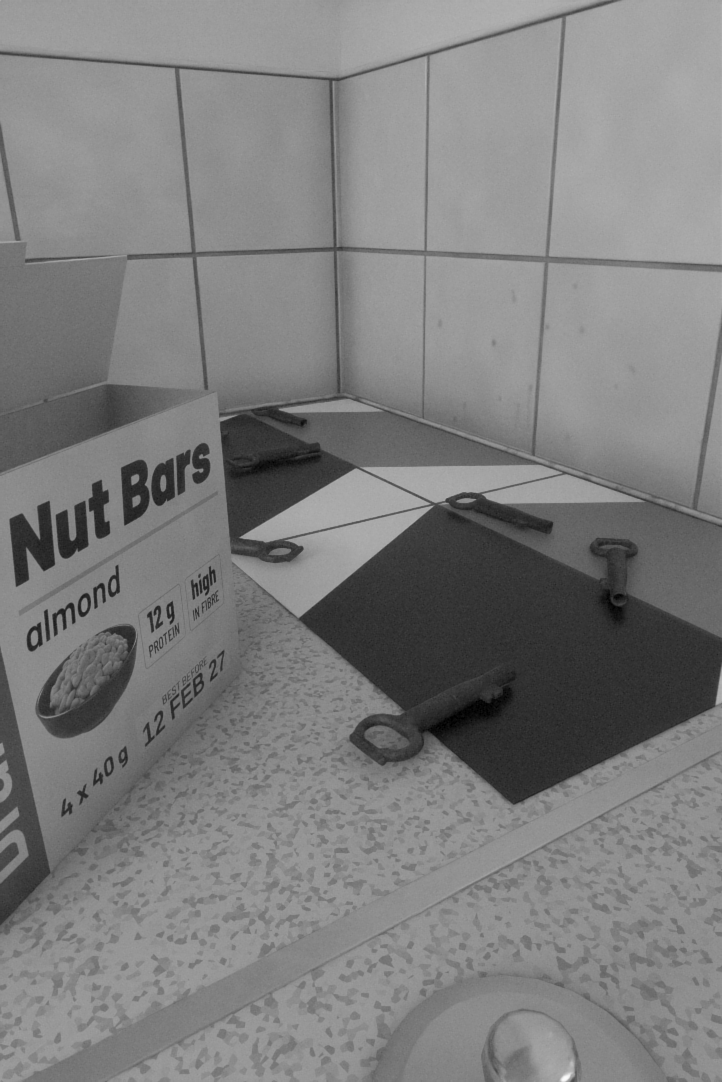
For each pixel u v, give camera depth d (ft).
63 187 2.165
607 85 1.642
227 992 0.662
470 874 0.776
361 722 0.968
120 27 2.137
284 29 2.361
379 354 2.603
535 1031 0.538
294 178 2.495
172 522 0.917
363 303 2.619
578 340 1.858
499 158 1.950
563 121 1.758
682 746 0.956
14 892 0.743
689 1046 0.616
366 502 1.781
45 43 2.061
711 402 1.600
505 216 1.975
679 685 1.077
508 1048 0.528
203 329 2.500
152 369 2.454
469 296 2.155
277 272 2.566
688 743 0.962
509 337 2.055
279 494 1.841
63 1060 0.610
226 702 1.062
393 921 0.726
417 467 2.022
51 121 2.100
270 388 2.687
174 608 0.944
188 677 0.994
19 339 0.841
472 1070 0.575
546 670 1.117
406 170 2.272
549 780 0.901
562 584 1.375
